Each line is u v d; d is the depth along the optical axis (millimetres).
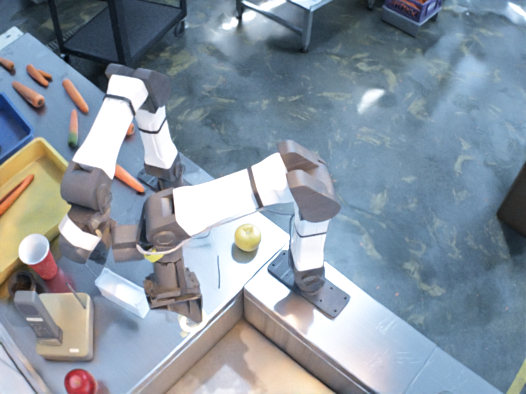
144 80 812
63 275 1066
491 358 1846
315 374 1145
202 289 1071
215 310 1043
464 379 955
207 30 3101
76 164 764
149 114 929
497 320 1958
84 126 1352
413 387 948
